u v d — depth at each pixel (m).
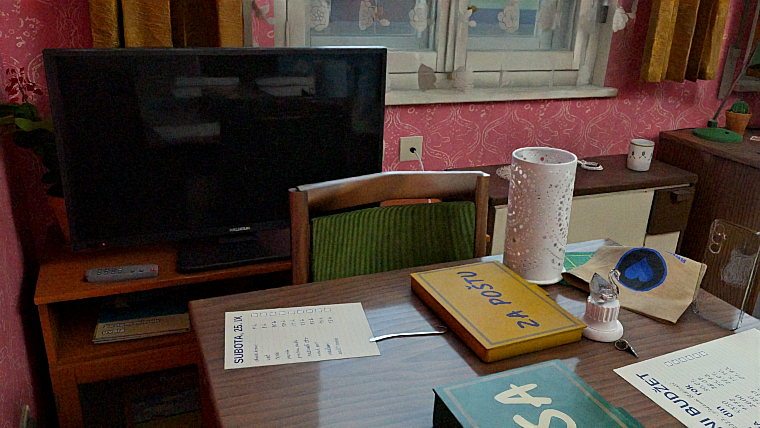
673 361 0.869
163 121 1.329
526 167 1.006
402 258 1.198
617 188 1.984
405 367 0.831
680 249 2.303
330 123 1.479
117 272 1.357
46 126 1.299
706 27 2.017
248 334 0.888
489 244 1.865
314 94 1.438
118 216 1.363
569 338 0.897
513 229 1.060
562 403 0.695
